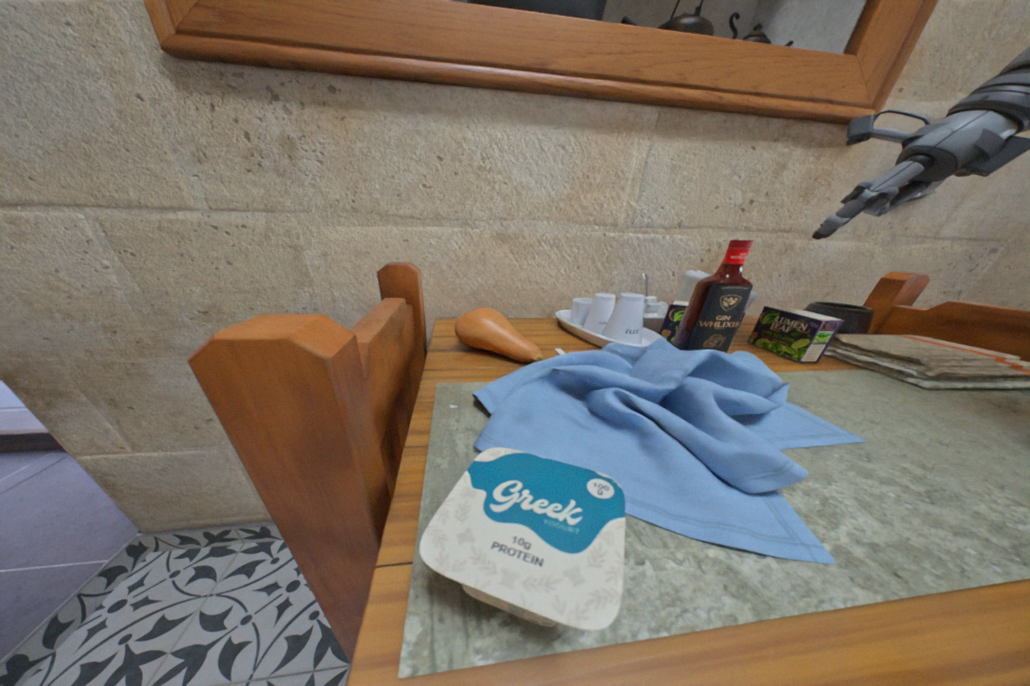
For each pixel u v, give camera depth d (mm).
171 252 460
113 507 799
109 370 536
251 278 491
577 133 451
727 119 467
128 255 455
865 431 247
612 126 452
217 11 335
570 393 277
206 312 508
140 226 439
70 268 453
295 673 562
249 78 379
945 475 202
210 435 628
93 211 424
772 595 129
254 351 109
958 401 302
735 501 171
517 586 91
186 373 556
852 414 272
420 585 129
